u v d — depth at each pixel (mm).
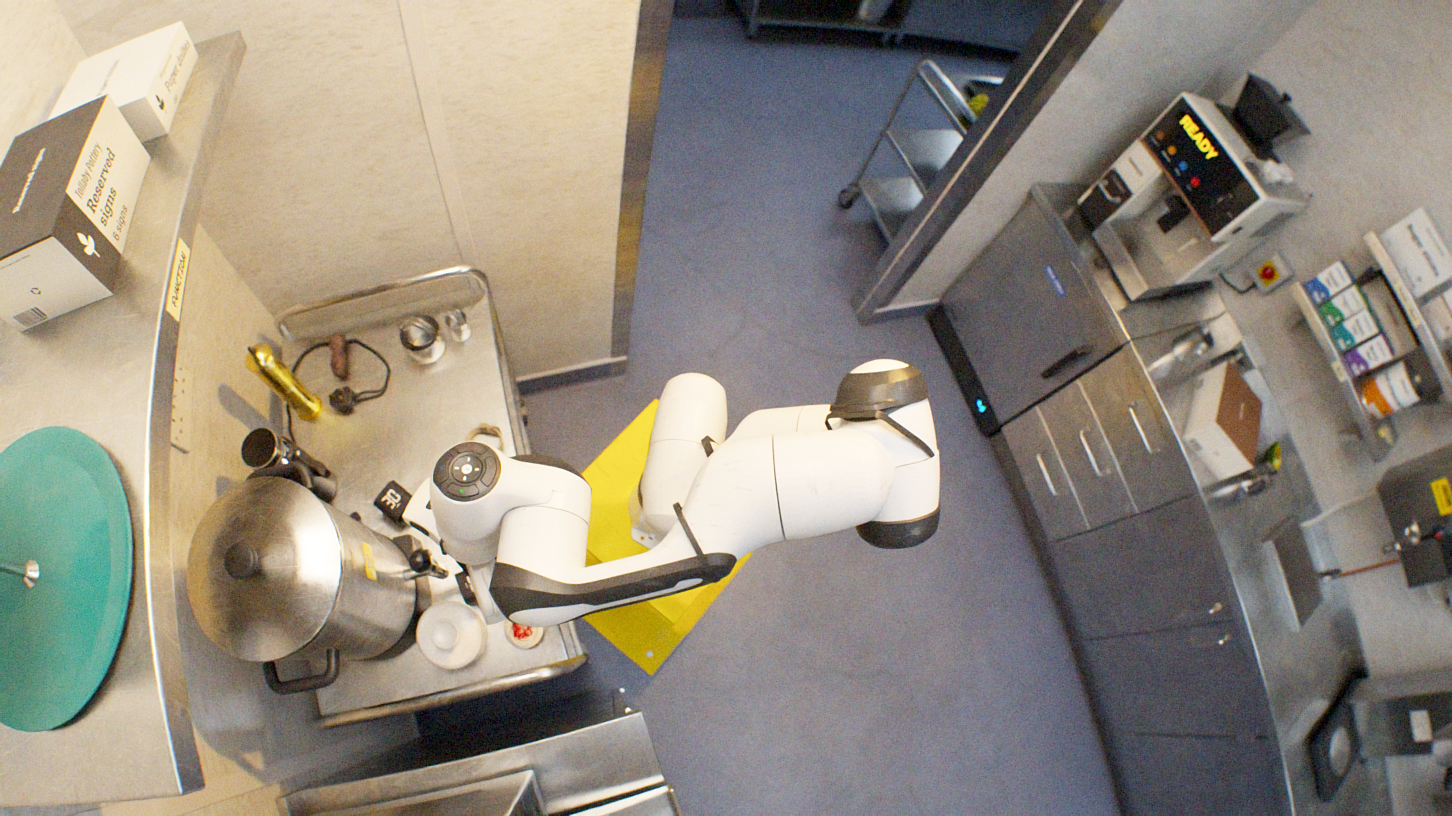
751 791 1660
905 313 2421
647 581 536
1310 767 1103
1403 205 960
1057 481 1942
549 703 1617
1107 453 1700
